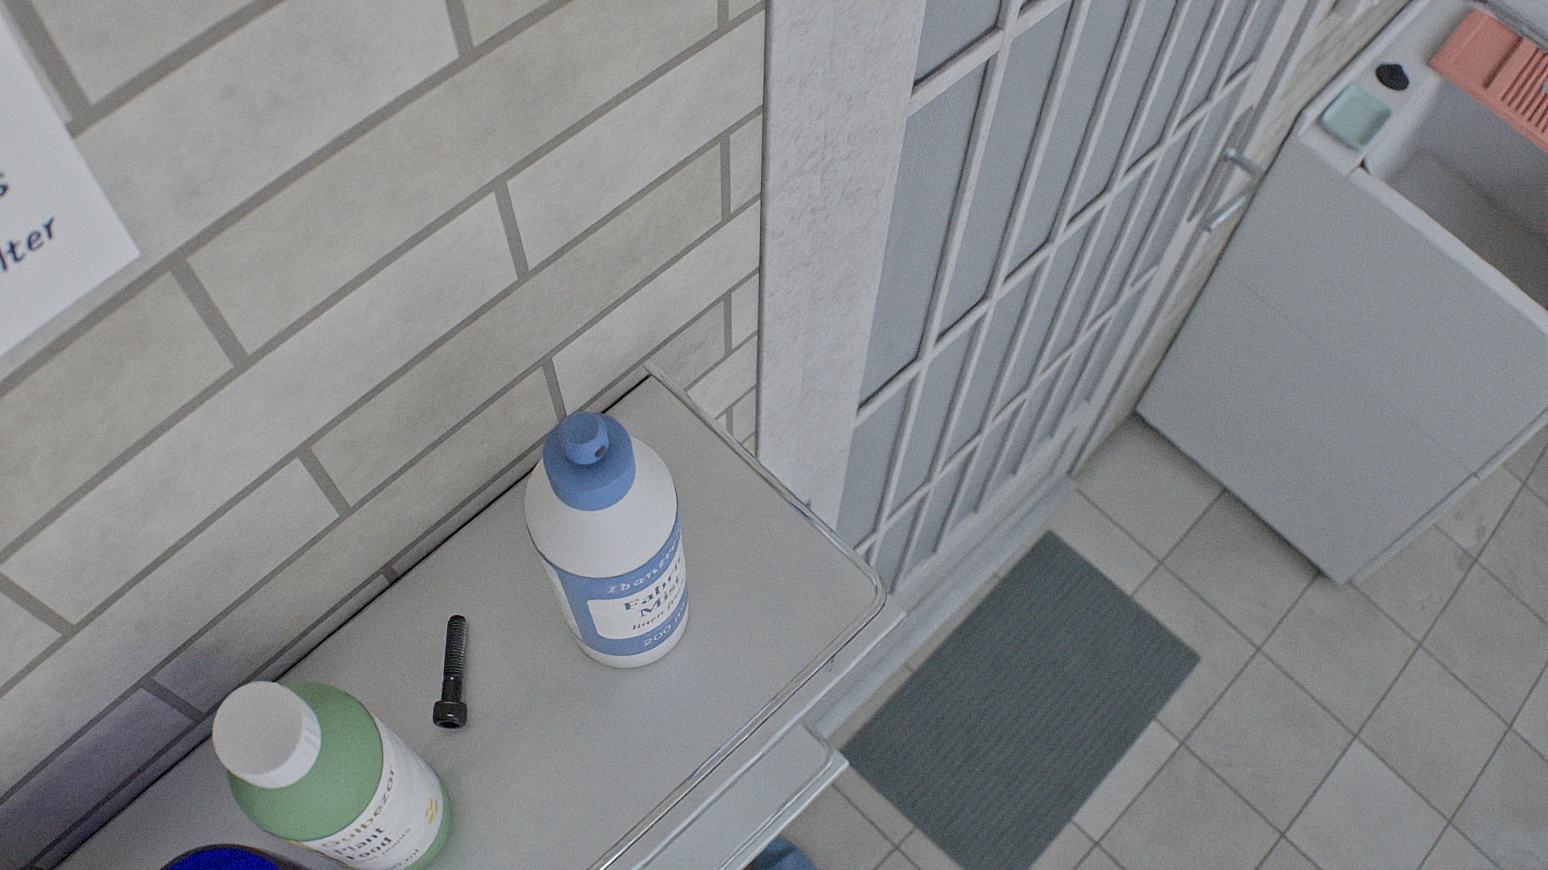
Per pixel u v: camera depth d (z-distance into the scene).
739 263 0.634
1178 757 2.046
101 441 0.369
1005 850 1.965
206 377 0.389
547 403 0.582
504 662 0.565
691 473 0.614
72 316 0.326
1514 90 1.663
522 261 0.486
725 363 0.709
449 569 0.587
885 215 0.758
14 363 0.319
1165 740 2.061
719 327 0.669
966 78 0.732
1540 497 2.298
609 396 0.627
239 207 0.351
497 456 0.580
